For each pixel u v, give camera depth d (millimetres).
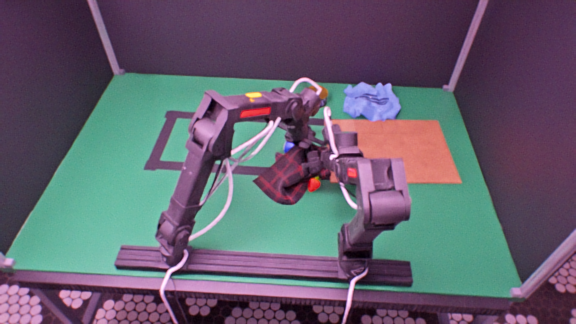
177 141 1395
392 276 1042
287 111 1032
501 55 1239
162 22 1488
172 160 1333
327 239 1141
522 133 1098
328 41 1510
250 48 1549
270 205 1218
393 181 764
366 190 723
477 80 1401
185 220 957
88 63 1447
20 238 1120
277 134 1431
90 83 1468
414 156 1366
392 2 1390
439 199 1249
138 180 1272
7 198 1080
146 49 1575
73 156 1335
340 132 1044
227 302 1755
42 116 1207
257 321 1702
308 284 1048
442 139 1427
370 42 1505
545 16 1020
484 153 1318
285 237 1143
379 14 1423
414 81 1621
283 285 1047
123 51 1587
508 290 1050
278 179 1272
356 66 1584
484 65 1353
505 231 1160
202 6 1435
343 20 1447
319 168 1139
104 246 1109
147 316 1705
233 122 865
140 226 1156
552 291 1826
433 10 1403
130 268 1053
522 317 1741
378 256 1108
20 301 1736
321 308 1747
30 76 1145
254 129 1445
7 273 1822
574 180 881
